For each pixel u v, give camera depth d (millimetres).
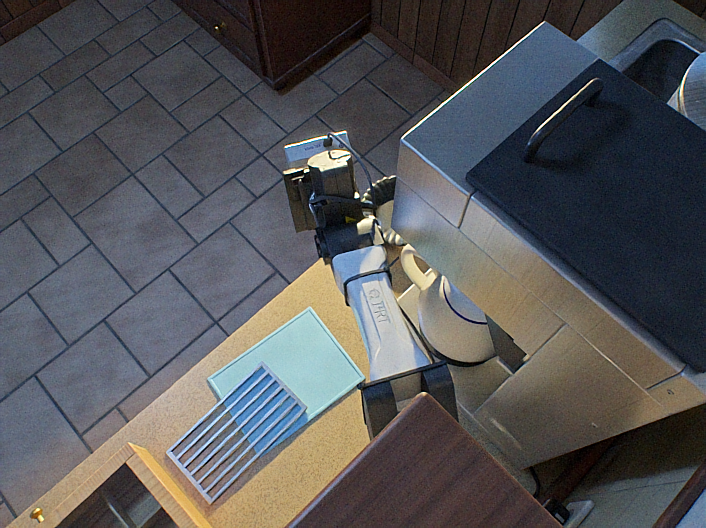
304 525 241
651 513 598
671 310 472
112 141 2370
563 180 522
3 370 1997
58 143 2370
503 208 516
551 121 504
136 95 2462
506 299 606
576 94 517
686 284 481
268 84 2369
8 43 2590
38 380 1983
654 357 473
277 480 994
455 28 2159
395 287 1132
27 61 2546
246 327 1104
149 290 2108
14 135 2389
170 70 2514
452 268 656
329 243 728
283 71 2339
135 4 2673
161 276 2130
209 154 2338
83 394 1961
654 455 738
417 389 636
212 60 2533
